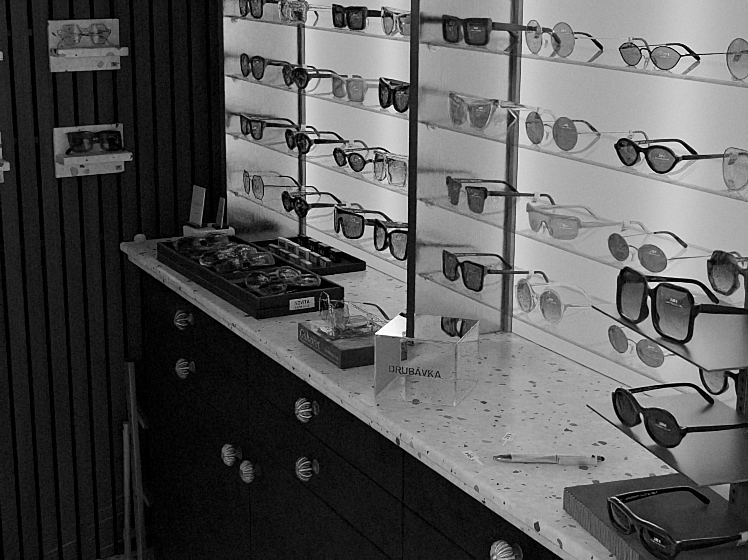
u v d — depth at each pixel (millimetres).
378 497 2072
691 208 1905
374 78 2735
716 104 1835
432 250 2268
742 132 1796
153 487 3180
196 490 2885
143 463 3502
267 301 2438
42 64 3128
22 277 3237
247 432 2563
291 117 3060
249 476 2501
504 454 1799
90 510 3450
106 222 3300
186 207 3406
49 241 3232
